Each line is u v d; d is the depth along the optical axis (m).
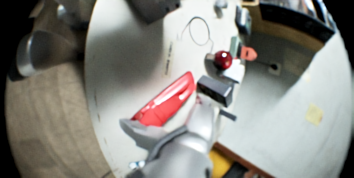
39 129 0.244
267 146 0.488
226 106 0.234
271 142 0.467
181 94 0.221
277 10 0.151
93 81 0.103
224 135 0.754
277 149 0.427
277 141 0.433
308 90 0.246
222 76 0.301
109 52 0.103
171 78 0.198
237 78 0.254
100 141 0.139
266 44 0.410
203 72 0.260
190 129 0.102
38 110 0.235
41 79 0.221
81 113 0.591
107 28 0.085
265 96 0.492
